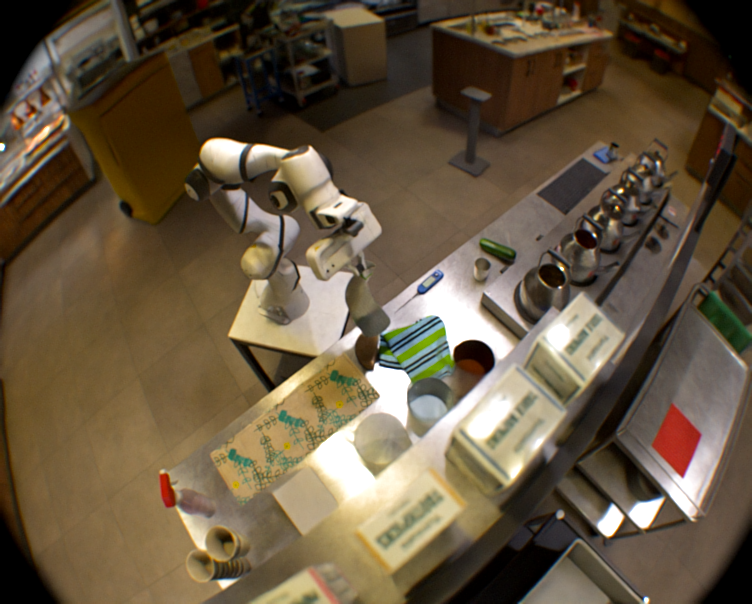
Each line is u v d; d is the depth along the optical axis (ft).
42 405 6.800
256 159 3.079
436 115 11.710
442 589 1.606
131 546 5.211
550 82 10.417
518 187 9.559
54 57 11.166
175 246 9.221
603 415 2.023
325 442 3.451
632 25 15.483
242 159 2.985
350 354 3.928
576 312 1.972
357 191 9.721
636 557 4.626
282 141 11.406
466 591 3.596
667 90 14.694
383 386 3.722
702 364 3.631
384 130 11.296
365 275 3.123
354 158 10.540
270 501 3.157
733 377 3.447
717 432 3.123
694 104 14.192
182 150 9.769
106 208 10.749
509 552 3.801
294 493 3.009
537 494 1.831
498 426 1.680
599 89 13.490
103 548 5.099
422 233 8.785
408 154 10.502
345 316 4.950
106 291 8.620
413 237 8.733
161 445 6.372
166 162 9.350
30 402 6.836
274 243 4.030
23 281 9.402
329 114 12.135
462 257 4.515
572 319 1.950
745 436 5.265
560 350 1.858
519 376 1.803
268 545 2.929
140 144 8.206
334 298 5.110
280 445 3.445
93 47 19.456
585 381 1.753
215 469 3.322
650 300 3.151
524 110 10.510
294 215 9.399
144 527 5.454
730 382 3.421
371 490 1.973
